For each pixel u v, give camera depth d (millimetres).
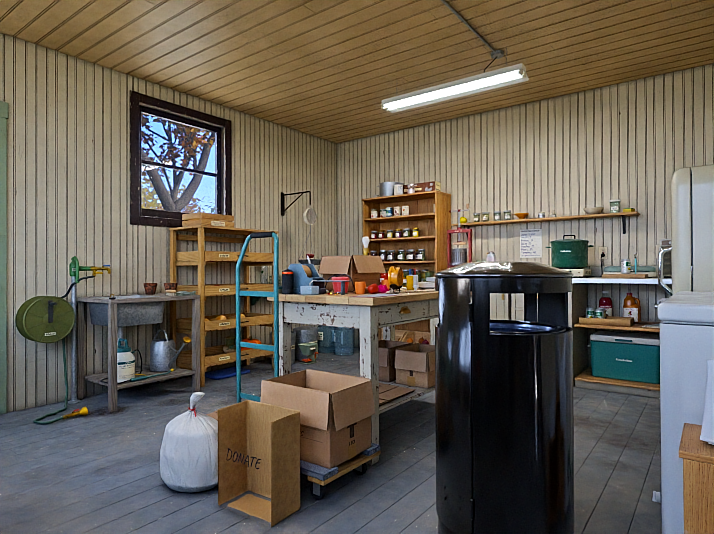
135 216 4035
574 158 4480
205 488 2092
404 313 2613
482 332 1519
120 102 3956
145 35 3340
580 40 3447
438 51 3611
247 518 1880
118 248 3932
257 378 4311
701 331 1551
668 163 4033
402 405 3432
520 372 1484
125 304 3438
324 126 5479
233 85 4252
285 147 5477
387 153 5749
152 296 3829
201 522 1852
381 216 5603
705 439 1338
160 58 3705
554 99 4590
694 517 1282
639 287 4158
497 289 1500
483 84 3694
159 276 4220
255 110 4923
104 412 3299
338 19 3141
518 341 1485
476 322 1530
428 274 5073
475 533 1530
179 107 4377
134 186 4030
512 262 1591
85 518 1886
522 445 1482
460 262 4784
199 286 4012
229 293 4234
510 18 3141
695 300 1744
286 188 5485
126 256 3988
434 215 5062
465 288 1556
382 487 2142
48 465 2403
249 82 4186
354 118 5195
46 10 3018
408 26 3236
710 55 3703
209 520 1866
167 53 3619
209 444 2084
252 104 4744
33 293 3439
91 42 3437
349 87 4310
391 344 3567
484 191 5011
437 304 2968
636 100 4178
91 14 3065
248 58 3711
